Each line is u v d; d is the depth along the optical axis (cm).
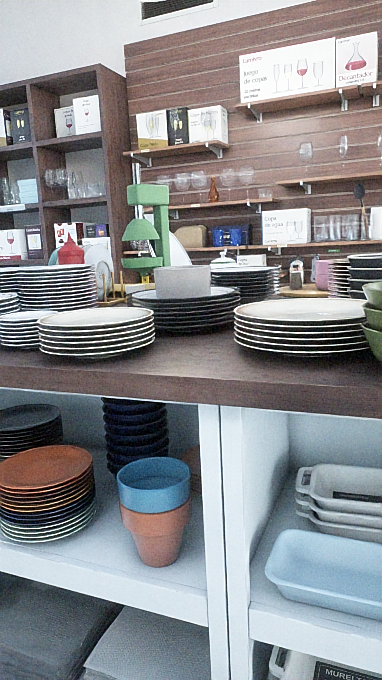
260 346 81.1
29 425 125.2
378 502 98.6
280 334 75.6
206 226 346.9
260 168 324.6
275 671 89.2
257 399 67.5
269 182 324.2
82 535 103.2
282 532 91.8
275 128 315.9
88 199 341.5
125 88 347.9
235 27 312.5
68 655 108.0
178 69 331.7
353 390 62.3
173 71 333.3
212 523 79.2
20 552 98.6
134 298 103.2
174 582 87.5
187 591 85.0
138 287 161.9
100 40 350.5
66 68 365.0
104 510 112.5
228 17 314.7
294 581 85.0
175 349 89.4
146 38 337.6
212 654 84.7
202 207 332.1
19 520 99.4
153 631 113.0
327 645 76.1
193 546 97.5
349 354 79.1
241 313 81.4
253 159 325.1
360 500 99.7
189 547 97.3
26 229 368.7
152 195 122.4
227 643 83.2
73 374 78.7
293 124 311.3
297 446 124.4
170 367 76.8
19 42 375.4
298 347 74.3
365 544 87.3
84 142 344.3
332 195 311.1
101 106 323.1
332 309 89.1
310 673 94.3
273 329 83.1
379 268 95.2
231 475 76.1
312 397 64.5
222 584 80.9
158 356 84.6
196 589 85.4
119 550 97.5
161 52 333.7
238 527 77.5
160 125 327.8
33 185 358.4
